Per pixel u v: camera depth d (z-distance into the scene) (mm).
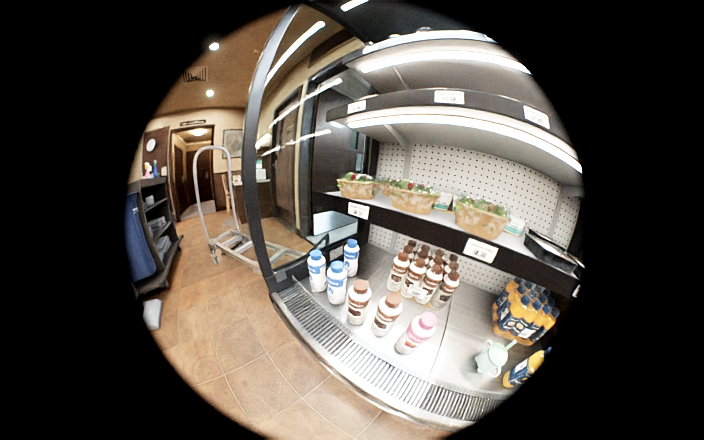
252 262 789
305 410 218
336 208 396
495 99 103
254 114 219
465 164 445
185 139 1655
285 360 451
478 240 186
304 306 417
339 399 303
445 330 329
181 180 1983
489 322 305
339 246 679
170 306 320
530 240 158
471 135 280
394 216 287
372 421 191
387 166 688
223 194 2447
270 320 661
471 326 316
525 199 292
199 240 1237
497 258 164
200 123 1287
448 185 521
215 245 886
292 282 498
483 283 479
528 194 277
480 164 400
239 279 901
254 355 413
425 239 254
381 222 312
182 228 1389
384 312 288
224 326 488
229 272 934
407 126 377
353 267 570
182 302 431
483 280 479
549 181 180
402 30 186
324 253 605
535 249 134
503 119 128
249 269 1047
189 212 2193
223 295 696
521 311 184
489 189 403
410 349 250
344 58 287
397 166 653
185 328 292
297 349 531
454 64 182
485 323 308
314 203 461
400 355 271
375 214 317
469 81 229
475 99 132
